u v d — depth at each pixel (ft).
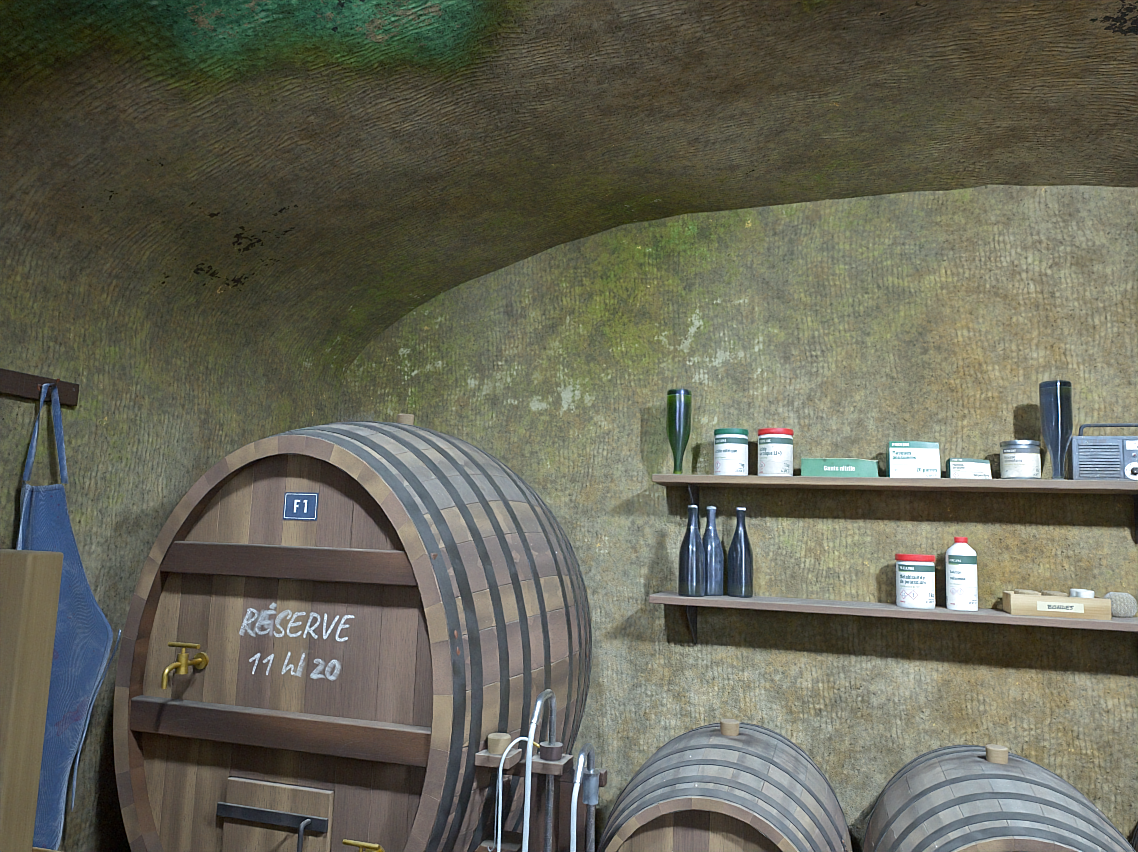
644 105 7.807
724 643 9.717
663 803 6.687
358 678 6.714
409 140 7.974
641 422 10.354
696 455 10.106
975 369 9.304
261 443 7.028
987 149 8.811
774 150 8.854
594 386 10.577
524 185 9.227
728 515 9.899
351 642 6.772
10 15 5.436
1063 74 7.273
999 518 9.056
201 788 7.003
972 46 7.016
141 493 8.327
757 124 8.355
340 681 6.757
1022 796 6.490
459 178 8.822
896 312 9.587
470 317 11.217
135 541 8.249
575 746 10.073
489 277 11.218
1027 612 8.269
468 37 6.584
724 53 7.017
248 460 7.044
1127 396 8.853
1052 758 8.636
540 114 7.779
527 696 7.219
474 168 8.670
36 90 6.024
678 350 10.321
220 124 6.987
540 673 7.498
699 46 6.885
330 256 9.633
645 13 6.434
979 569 9.054
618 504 10.312
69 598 7.194
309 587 6.947
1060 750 8.626
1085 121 7.968
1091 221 9.128
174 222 7.833
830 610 8.663
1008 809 6.322
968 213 9.535
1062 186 9.243
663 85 7.472
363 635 6.749
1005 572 8.977
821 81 7.643
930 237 9.576
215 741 7.021
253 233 8.558
